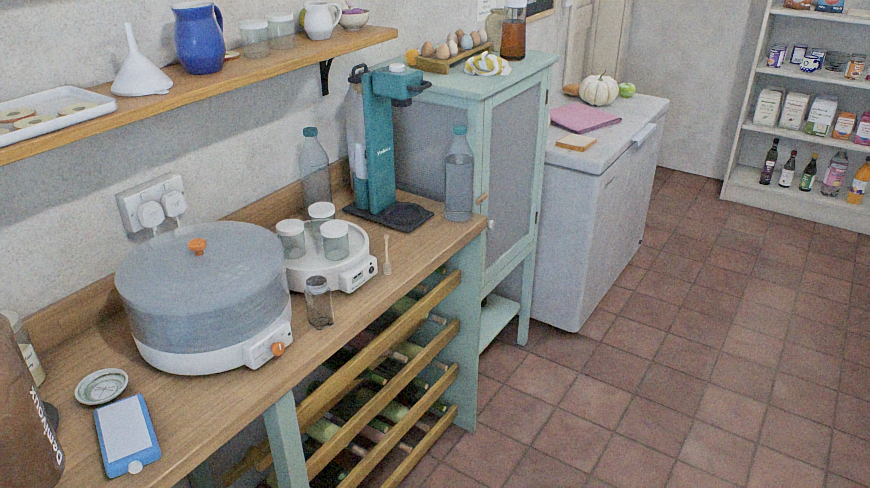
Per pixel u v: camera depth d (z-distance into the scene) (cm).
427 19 211.0
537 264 261.3
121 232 136.9
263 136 164.3
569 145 234.5
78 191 125.9
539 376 249.8
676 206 378.2
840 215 351.4
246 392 117.7
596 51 399.9
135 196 132.8
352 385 180.6
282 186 175.6
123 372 119.0
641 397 239.5
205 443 107.4
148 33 128.8
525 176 215.9
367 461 176.3
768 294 297.8
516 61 196.4
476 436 223.1
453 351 210.4
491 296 262.8
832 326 276.2
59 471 91.7
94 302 133.9
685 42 387.2
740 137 373.0
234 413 113.0
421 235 169.2
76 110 107.7
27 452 86.5
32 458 87.2
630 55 410.3
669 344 266.4
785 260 324.3
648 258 326.6
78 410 113.4
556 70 317.6
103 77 123.5
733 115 390.0
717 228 354.4
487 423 228.4
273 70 133.4
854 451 214.7
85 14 116.9
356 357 156.8
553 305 266.1
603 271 274.9
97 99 111.2
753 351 261.8
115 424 106.5
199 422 111.1
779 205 368.5
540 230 252.9
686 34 384.8
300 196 180.2
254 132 161.2
